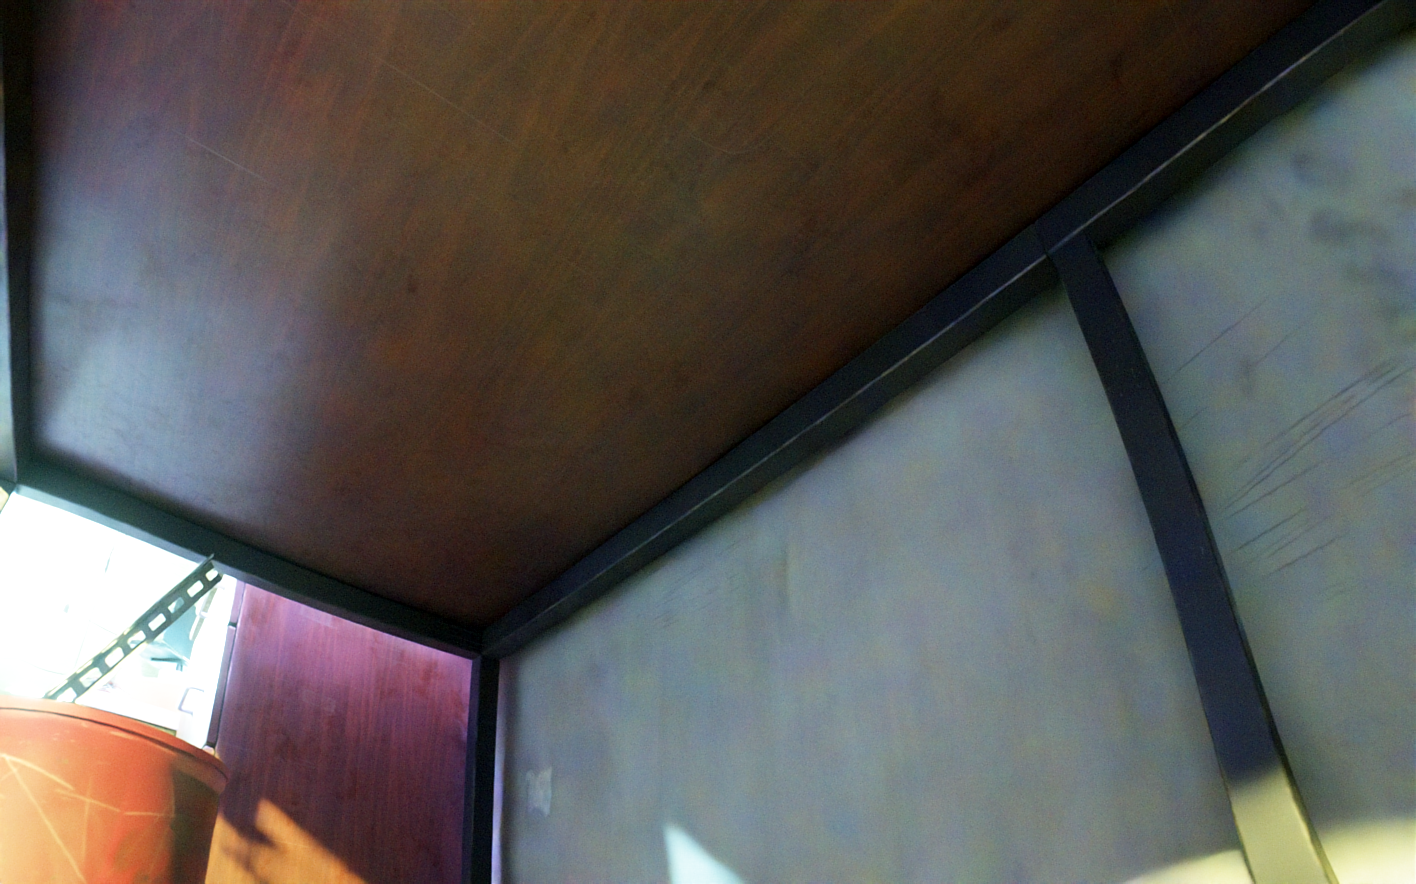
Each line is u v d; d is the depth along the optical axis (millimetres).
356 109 539
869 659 743
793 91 561
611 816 967
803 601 840
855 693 742
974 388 752
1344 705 400
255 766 1022
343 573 1112
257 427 826
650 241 667
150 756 560
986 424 726
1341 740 396
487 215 631
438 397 808
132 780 538
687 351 778
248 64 493
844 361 804
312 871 1009
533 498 970
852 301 737
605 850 952
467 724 1334
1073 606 592
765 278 709
